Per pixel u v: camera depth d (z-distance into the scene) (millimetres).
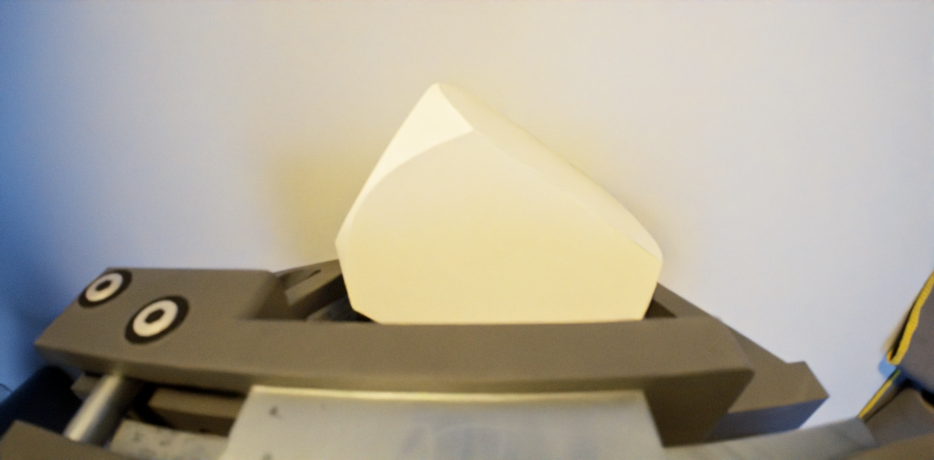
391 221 55
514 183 51
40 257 114
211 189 97
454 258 58
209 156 92
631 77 79
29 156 94
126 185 97
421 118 54
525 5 74
